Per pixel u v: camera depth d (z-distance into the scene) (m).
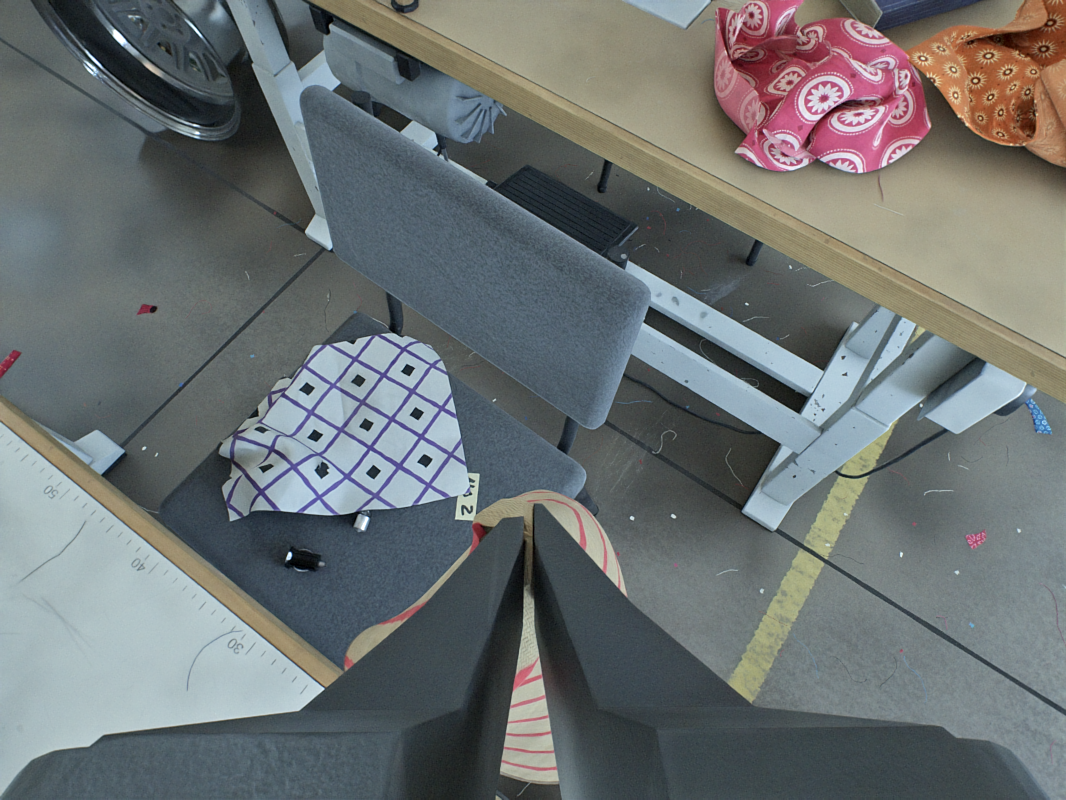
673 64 0.730
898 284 0.622
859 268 0.635
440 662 0.076
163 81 1.658
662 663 0.076
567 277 0.572
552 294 0.601
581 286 0.569
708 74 0.725
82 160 1.621
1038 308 0.611
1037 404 1.407
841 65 0.605
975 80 0.702
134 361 1.405
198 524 0.812
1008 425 1.386
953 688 1.179
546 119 0.730
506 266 0.615
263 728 0.051
